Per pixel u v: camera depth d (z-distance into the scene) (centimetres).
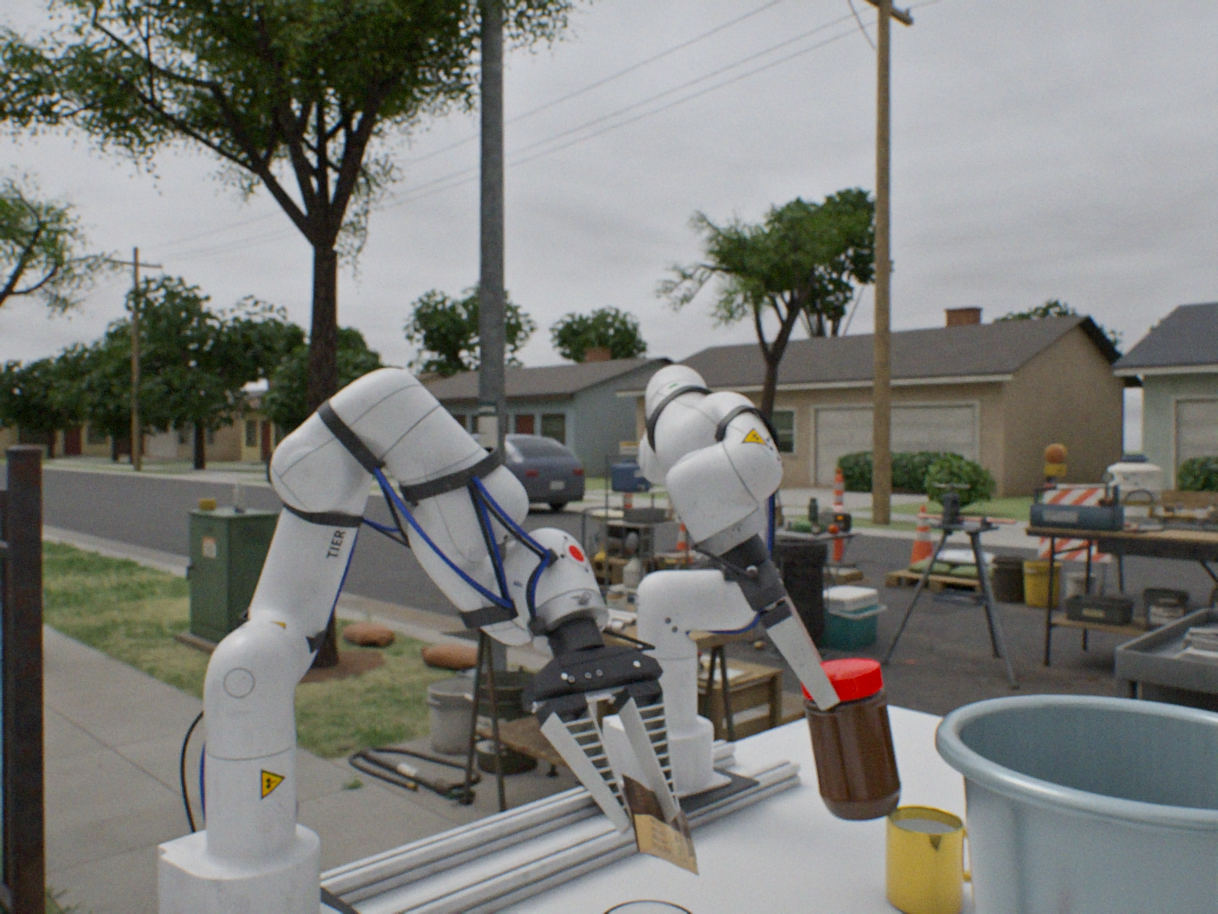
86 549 1193.0
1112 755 84.6
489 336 547.0
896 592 886.8
